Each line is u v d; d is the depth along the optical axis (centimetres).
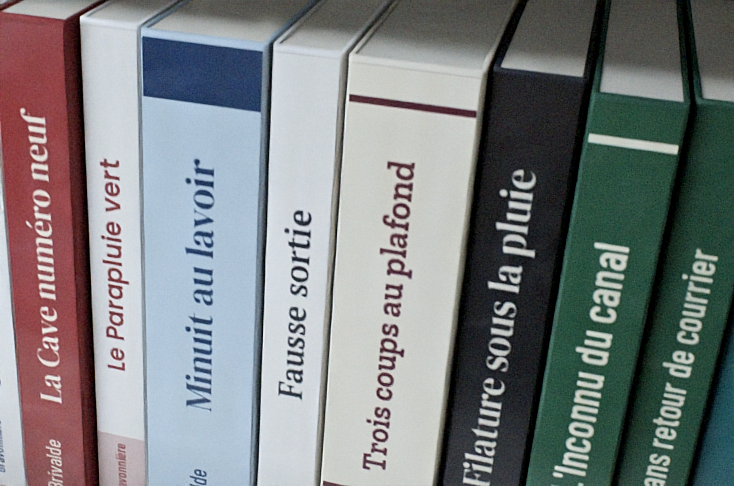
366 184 30.5
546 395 30.8
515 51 30.1
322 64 29.6
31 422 37.7
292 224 31.8
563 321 29.8
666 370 30.0
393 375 32.8
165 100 31.3
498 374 32.2
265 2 33.8
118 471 38.1
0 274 35.9
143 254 34.2
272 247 32.3
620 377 29.9
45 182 33.5
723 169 27.3
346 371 33.2
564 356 30.2
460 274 30.9
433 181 29.9
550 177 29.3
